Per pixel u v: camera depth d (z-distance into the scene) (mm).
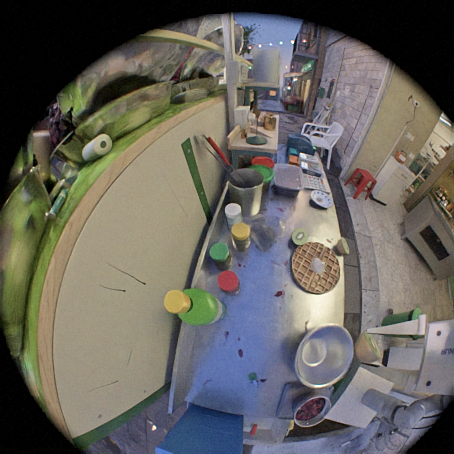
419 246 1194
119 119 117
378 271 1309
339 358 292
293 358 333
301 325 367
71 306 83
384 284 1244
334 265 418
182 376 281
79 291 96
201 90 230
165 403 854
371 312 1142
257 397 291
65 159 99
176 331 371
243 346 351
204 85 272
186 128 216
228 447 147
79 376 66
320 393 263
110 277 148
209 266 415
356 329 1096
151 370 238
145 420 718
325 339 342
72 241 83
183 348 288
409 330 90
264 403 282
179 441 133
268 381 310
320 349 336
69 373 53
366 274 1303
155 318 267
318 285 396
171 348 341
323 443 337
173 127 181
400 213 1715
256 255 447
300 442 373
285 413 247
